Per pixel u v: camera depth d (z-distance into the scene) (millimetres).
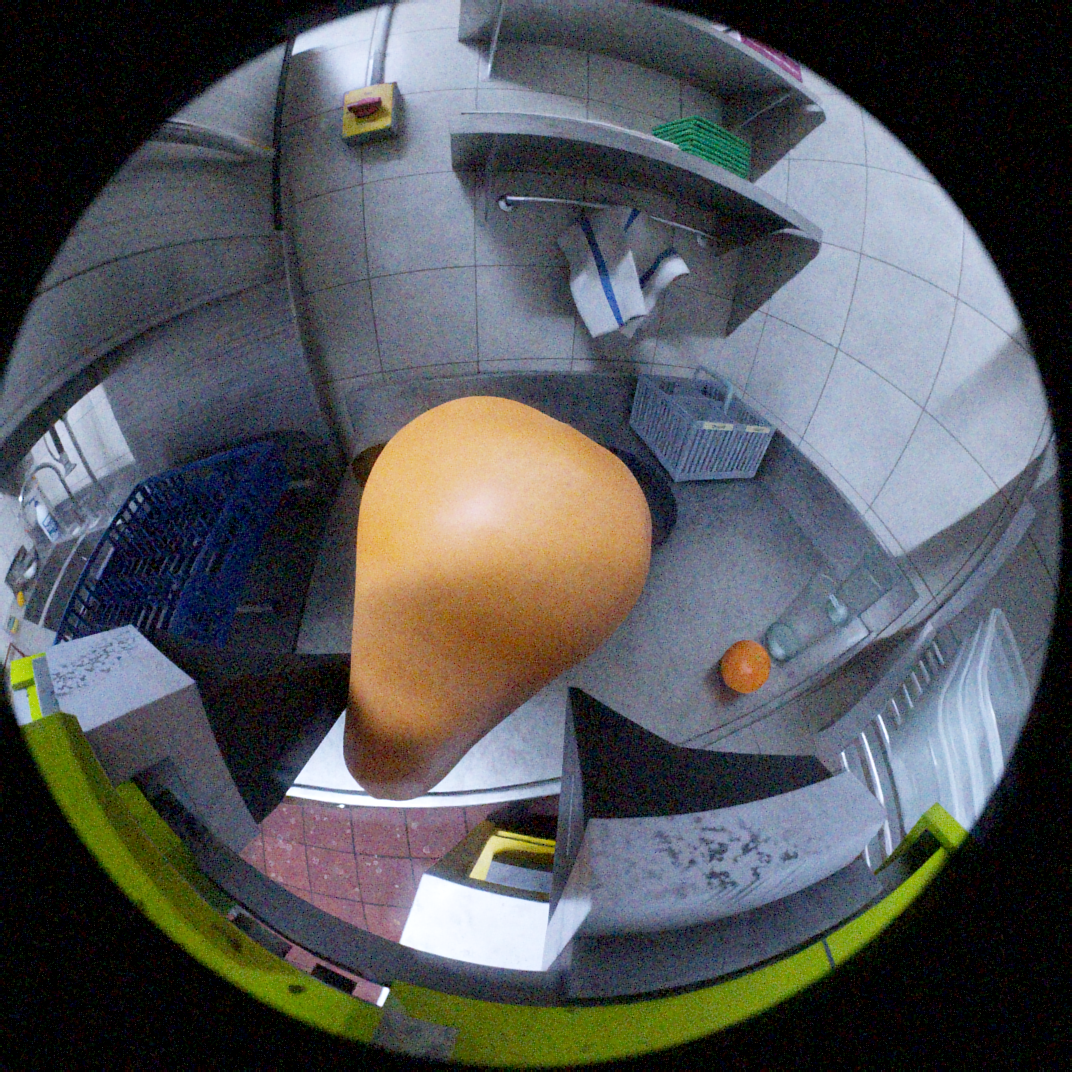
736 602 400
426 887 189
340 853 619
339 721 284
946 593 189
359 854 633
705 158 223
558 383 653
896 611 281
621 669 342
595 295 492
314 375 527
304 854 577
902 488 277
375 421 638
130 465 478
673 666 341
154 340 308
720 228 428
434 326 558
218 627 315
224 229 170
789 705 522
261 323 401
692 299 566
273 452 505
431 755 63
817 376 412
